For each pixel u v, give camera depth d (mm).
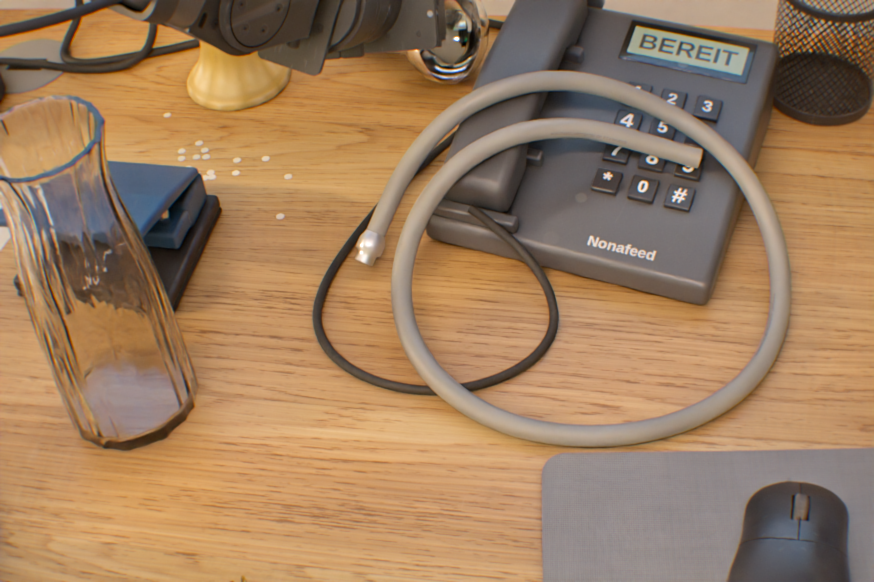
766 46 813
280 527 660
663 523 643
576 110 811
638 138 761
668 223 760
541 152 787
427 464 684
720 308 752
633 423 679
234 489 679
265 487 679
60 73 967
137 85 950
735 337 735
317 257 803
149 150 892
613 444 678
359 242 780
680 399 705
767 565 581
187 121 913
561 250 764
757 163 844
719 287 764
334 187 850
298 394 724
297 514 665
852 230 793
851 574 613
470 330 751
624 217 767
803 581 571
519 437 686
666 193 770
